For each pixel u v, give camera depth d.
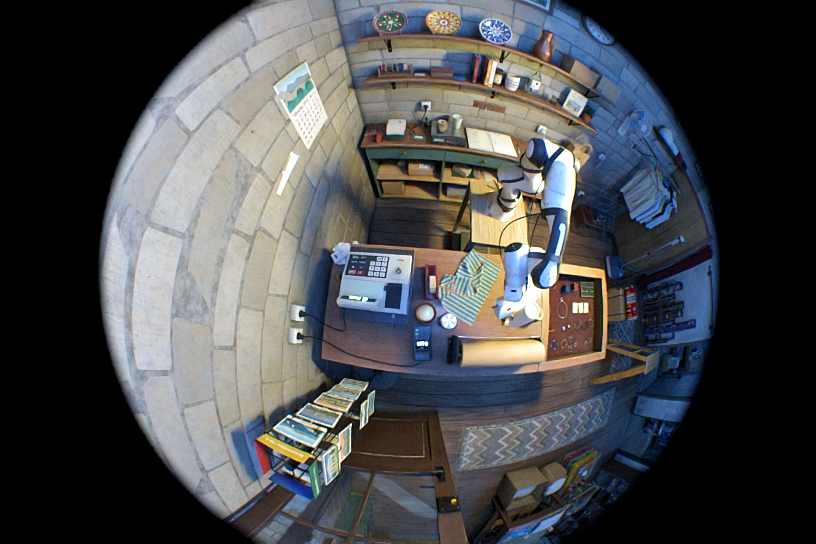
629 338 1.590
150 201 0.120
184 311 0.266
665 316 0.992
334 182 1.148
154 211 0.141
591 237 2.025
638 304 1.661
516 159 1.266
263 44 0.188
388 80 0.857
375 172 1.762
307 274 0.975
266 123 0.451
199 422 0.200
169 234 0.207
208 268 0.362
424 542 0.192
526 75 0.714
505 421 1.556
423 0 0.292
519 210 1.145
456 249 1.886
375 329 0.987
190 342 0.271
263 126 0.444
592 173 1.345
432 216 2.148
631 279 1.820
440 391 1.700
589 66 0.334
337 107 0.913
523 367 0.896
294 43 0.312
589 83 0.425
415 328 0.949
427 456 0.896
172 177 0.172
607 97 0.421
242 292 0.517
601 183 1.406
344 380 1.016
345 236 1.468
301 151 0.728
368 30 0.537
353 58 0.763
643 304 1.640
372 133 1.342
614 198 1.503
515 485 1.029
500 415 1.583
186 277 0.279
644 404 0.907
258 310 0.602
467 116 1.249
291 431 0.392
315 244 1.033
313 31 0.341
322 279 1.151
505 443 1.469
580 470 0.844
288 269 0.798
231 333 0.451
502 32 0.407
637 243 1.407
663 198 0.634
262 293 0.625
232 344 0.449
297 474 0.332
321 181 0.984
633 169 0.925
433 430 1.242
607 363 1.567
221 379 0.363
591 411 1.405
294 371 0.821
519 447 1.428
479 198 1.172
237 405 0.398
